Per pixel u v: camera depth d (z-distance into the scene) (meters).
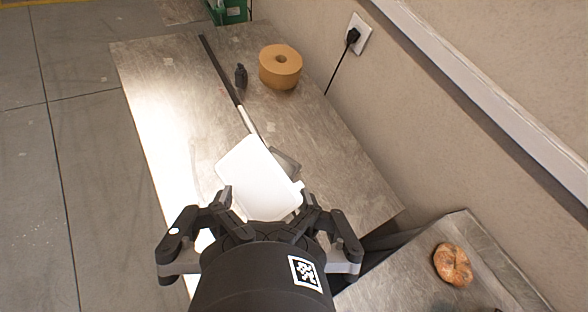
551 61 0.344
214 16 0.996
